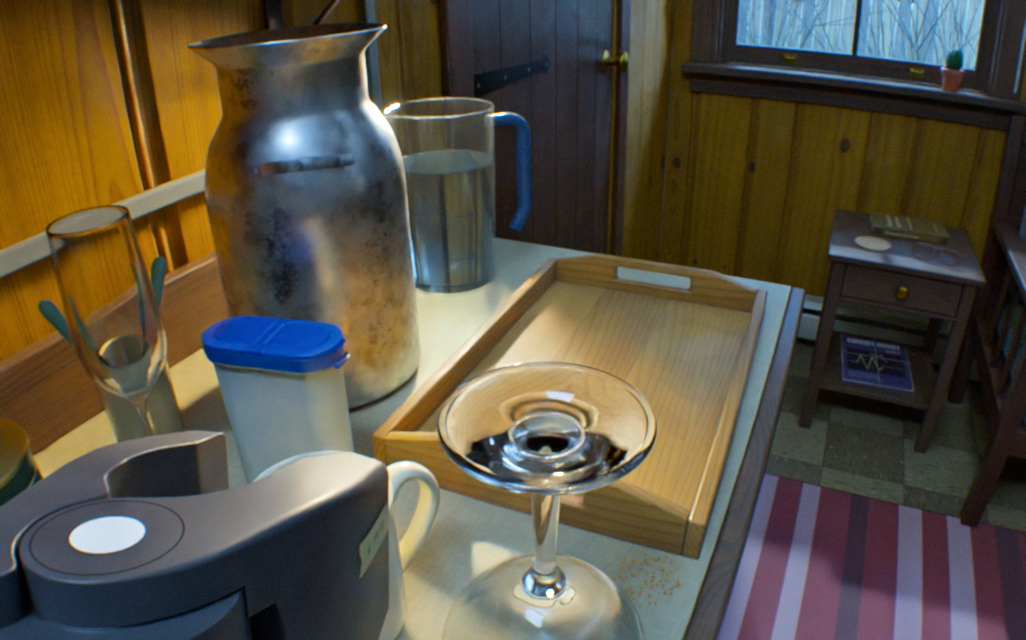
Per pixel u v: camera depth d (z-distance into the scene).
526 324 0.696
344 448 0.472
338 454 0.234
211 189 0.512
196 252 0.684
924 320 2.164
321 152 0.490
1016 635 1.263
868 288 1.740
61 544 0.146
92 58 0.532
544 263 0.772
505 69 1.208
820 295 2.339
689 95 2.258
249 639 0.164
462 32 1.023
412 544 0.411
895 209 2.099
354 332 0.551
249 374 0.444
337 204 0.502
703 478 0.449
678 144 2.350
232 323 0.461
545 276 0.755
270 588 0.167
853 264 1.733
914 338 2.176
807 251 2.297
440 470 0.487
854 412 2.048
